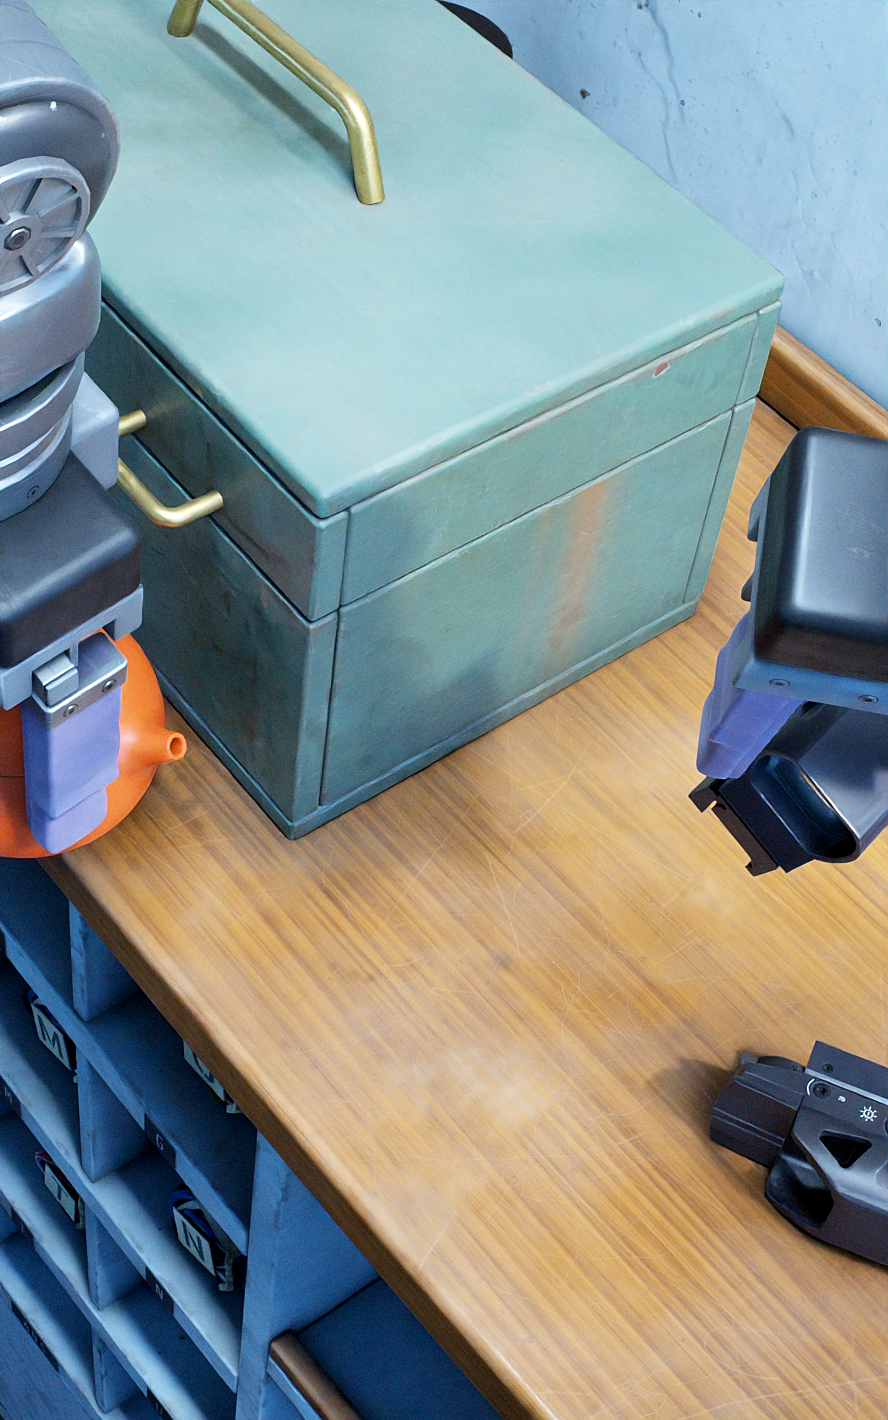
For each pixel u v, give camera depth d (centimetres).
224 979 74.7
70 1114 104.7
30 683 59.3
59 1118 104.5
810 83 88.8
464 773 81.8
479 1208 69.8
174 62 80.7
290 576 70.0
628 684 85.6
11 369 52.2
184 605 77.7
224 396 68.9
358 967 75.6
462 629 76.8
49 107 46.0
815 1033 75.6
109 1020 91.9
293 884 77.7
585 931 77.6
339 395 69.3
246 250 73.7
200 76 80.3
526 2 100.9
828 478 47.4
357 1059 73.1
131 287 71.8
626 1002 75.7
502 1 102.2
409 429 68.6
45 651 58.6
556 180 78.1
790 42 88.7
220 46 81.7
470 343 71.6
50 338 52.3
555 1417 65.2
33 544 57.0
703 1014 75.7
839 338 93.9
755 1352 67.2
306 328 71.3
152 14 82.7
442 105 80.5
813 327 94.9
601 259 75.3
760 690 50.4
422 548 71.6
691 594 86.8
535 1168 71.0
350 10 84.2
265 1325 89.4
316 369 70.0
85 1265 114.7
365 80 81.1
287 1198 81.0
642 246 76.0
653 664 86.4
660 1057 74.3
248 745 78.2
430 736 80.3
